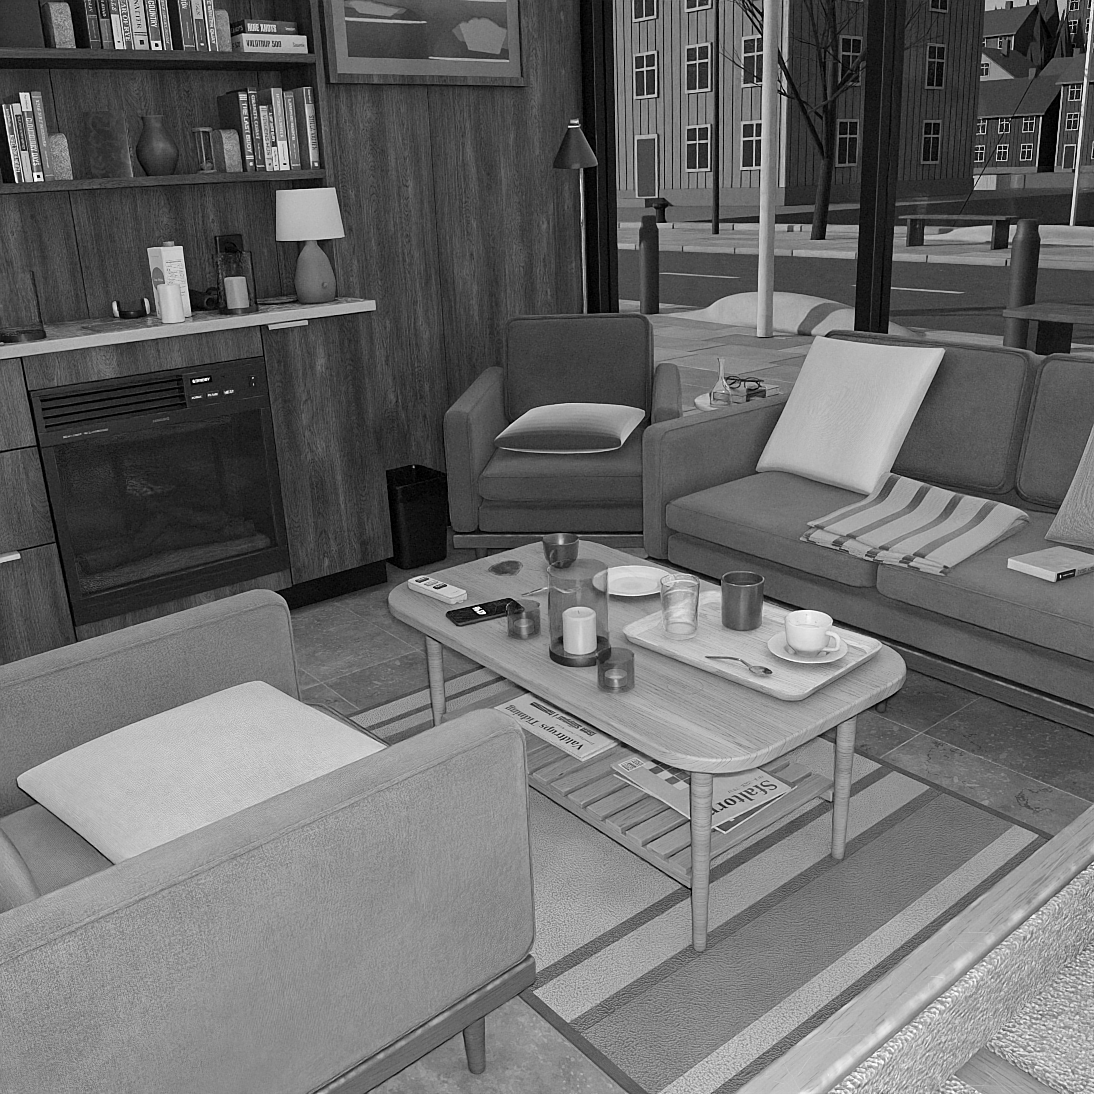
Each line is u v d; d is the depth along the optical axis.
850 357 2.922
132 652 1.634
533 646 1.969
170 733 1.473
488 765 1.319
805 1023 1.617
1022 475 2.672
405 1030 1.330
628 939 1.817
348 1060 1.274
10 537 2.679
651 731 1.653
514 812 1.370
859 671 1.817
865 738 2.430
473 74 3.632
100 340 2.687
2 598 2.700
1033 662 2.137
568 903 1.915
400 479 3.731
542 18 3.768
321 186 3.189
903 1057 0.566
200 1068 1.122
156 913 1.055
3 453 2.622
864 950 1.763
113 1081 1.053
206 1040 1.120
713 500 2.797
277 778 1.378
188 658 1.691
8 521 2.667
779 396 3.155
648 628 2.009
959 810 2.134
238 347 2.942
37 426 2.651
